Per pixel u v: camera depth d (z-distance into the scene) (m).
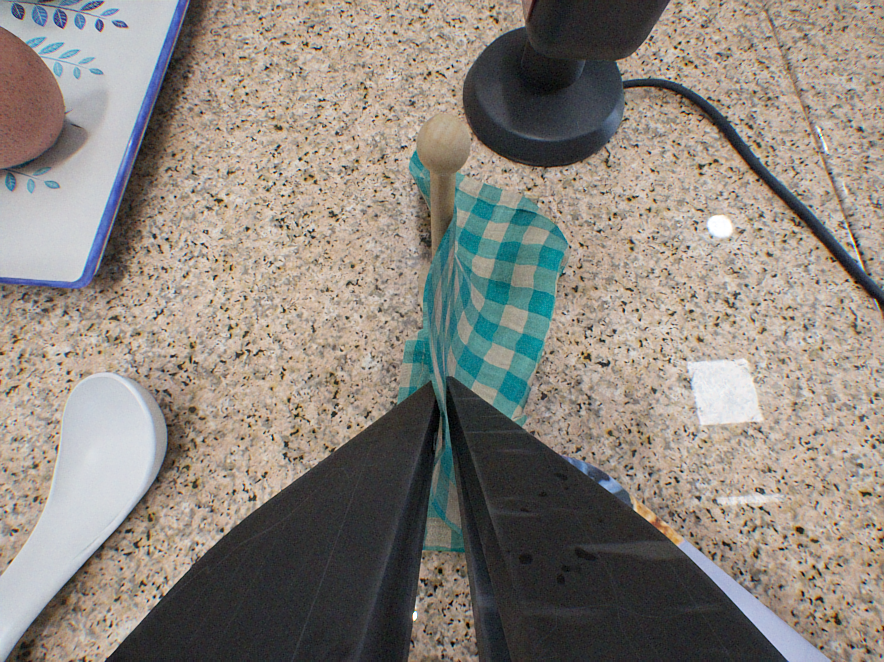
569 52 0.148
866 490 0.162
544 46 0.147
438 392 0.076
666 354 0.178
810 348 0.178
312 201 0.202
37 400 0.176
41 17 0.230
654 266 0.190
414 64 0.226
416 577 0.068
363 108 0.218
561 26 0.138
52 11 0.231
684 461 0.166
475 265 0.185
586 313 0.184
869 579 0.153
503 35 0.212
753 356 0.178
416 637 0.150
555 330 0.182
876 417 0.170
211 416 0.173
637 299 0.186
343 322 0.184
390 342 0.181
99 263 0.181
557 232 0.182
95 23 0.228
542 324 0.170
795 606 0.151
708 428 0.169
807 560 0.155
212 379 0.178
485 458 0.058
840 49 0.225
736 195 0.200
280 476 0.166
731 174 0.204
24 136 0.177
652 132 0.211
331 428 0.171
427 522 0.159
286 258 0.194
